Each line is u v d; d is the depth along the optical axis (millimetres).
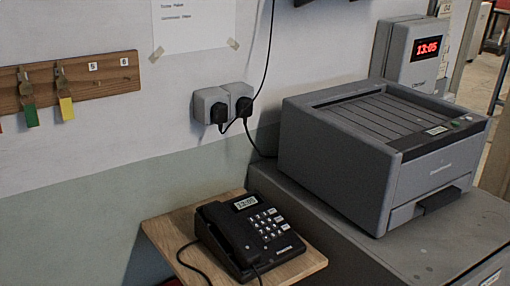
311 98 1125
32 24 793
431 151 940
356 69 1356
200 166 1151
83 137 934
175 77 1004
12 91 807
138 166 1041
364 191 951
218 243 970
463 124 1004
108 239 1075
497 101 4100
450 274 877
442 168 998
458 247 952
